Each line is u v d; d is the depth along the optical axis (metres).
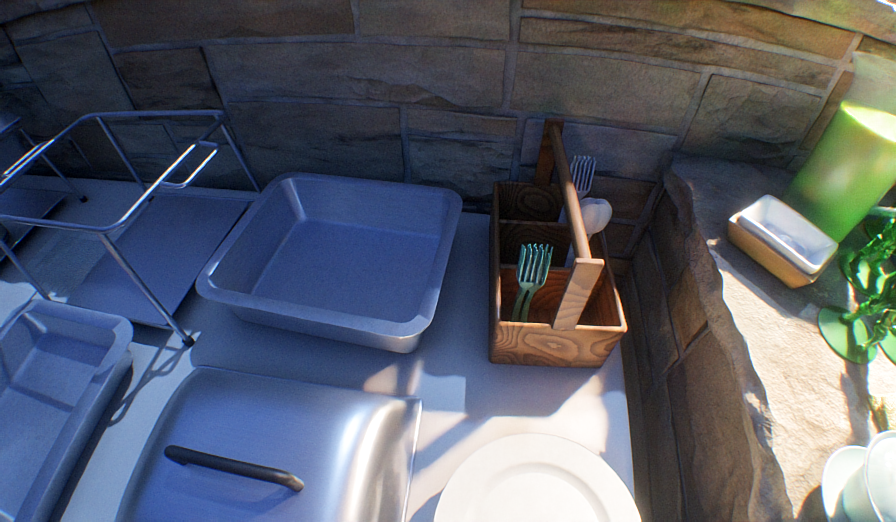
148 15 0.585
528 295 0.506
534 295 0.594
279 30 0.588
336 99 0.673
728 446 0.401
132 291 0.618
